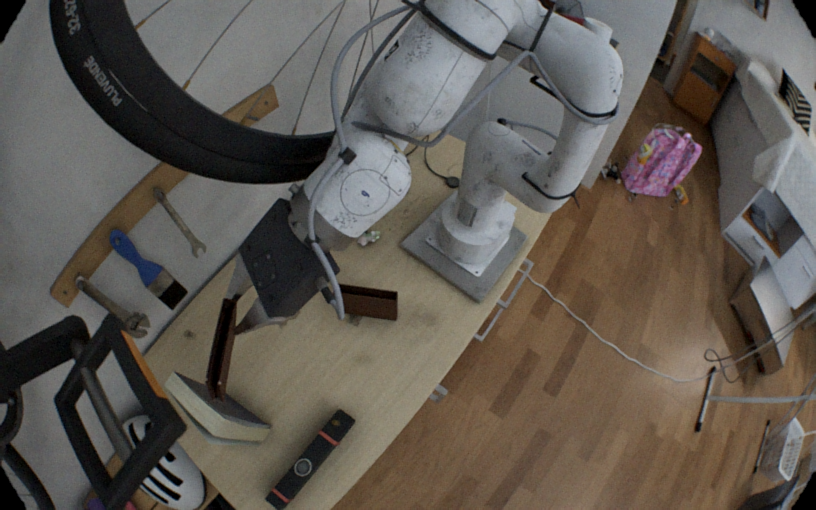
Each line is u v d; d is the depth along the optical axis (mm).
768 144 985
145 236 457
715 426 915
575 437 988
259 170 303
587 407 1046
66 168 259
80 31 79
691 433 925
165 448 113
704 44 1627
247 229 692
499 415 1046
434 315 618
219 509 731
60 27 61
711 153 2017
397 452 978
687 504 734
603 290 1302
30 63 110
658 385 1066
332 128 744
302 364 561
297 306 347
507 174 440
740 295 1136
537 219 742
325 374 554
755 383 982
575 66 252
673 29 2671
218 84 432
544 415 1040
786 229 1118
